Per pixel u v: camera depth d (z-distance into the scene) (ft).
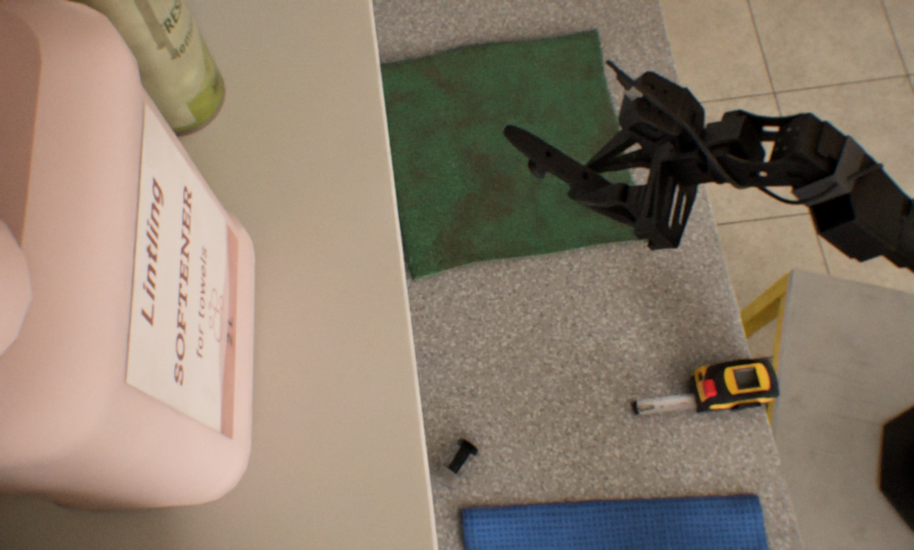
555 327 3.227
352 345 1.459
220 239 1.271
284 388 1.436
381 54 3.644
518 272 3.303
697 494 3.018
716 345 3.198
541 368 3.174
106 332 0.802
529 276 3.297
